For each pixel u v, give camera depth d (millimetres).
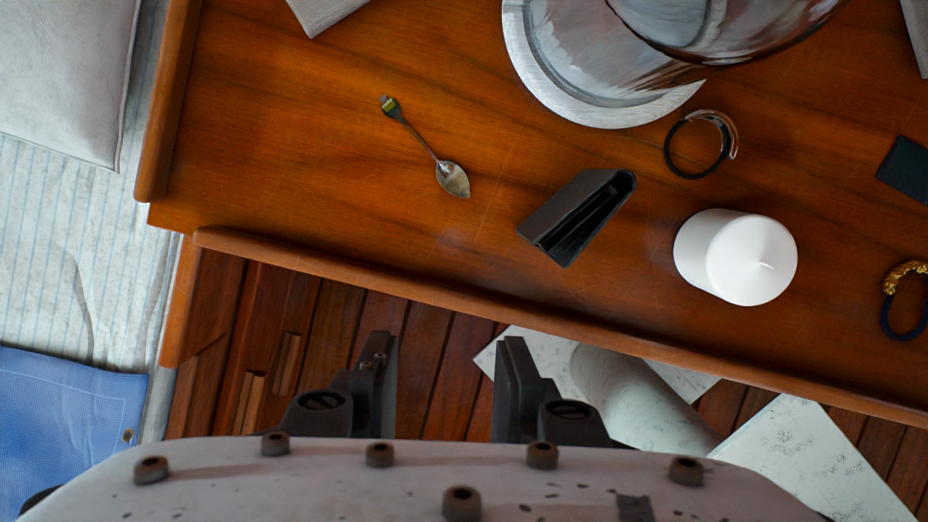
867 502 656
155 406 699
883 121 493
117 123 577
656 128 489
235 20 467
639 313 511
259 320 889
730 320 514
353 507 63
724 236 430
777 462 646
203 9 465
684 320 513
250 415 886
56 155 642
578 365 1347
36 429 673
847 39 483
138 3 563
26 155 640
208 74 473
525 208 495
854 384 526
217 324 751
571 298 507
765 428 640
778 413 638
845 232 506
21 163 641
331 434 101
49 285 662
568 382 1420
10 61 521
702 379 1429
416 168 488
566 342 1406
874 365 524
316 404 114
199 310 675
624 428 1002
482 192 492
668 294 509
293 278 1050
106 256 662
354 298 1389
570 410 118
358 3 453
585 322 490
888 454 1484
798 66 485
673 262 505
